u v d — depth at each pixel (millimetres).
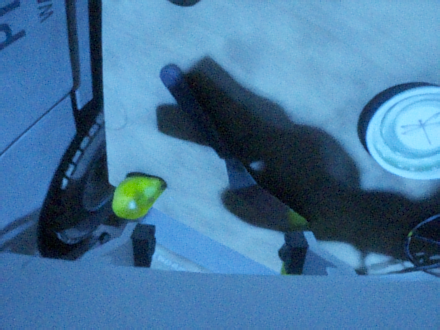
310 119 285
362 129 269
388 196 315
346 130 277
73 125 833
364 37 210
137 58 310
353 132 276
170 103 342
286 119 296
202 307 94
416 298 100
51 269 102
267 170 362
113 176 532
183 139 380
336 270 127
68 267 105
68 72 681
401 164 260
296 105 280
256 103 296
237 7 232
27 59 530
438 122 224
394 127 244
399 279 111
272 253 511
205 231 547
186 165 419
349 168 309
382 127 246
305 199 374
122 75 338
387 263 406
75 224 1179
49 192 987
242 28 244
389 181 300
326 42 225
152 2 255
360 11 198
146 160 450
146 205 449
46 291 92
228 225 497
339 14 206
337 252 433
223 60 274
